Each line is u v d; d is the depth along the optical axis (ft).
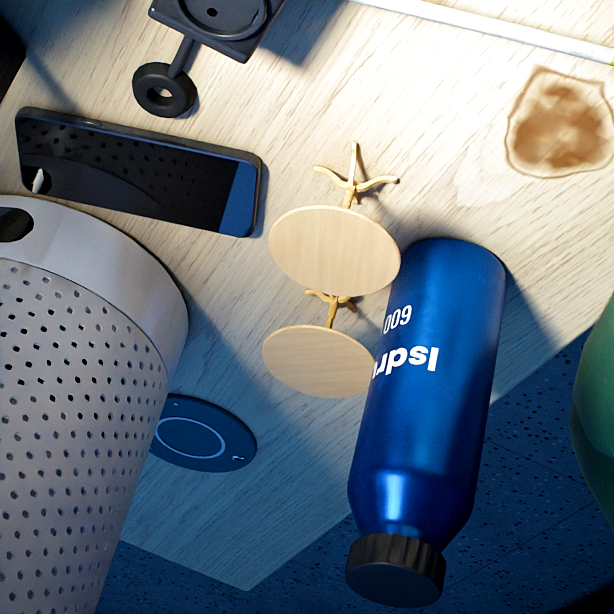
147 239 2.632
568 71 2.024
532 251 2.393
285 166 2.359
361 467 2.138
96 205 2.525
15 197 2.587
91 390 2.416
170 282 2.690
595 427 0.280
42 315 2.420
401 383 2.205
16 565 2.170
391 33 2.046
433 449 2.111
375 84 2.144
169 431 3.227
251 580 3.894
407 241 2.452
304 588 11.311
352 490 2.150
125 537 3.850
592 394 0.278
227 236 2.564
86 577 2.329
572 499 9.051
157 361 2.621
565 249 2.367
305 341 2.435
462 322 2.282
